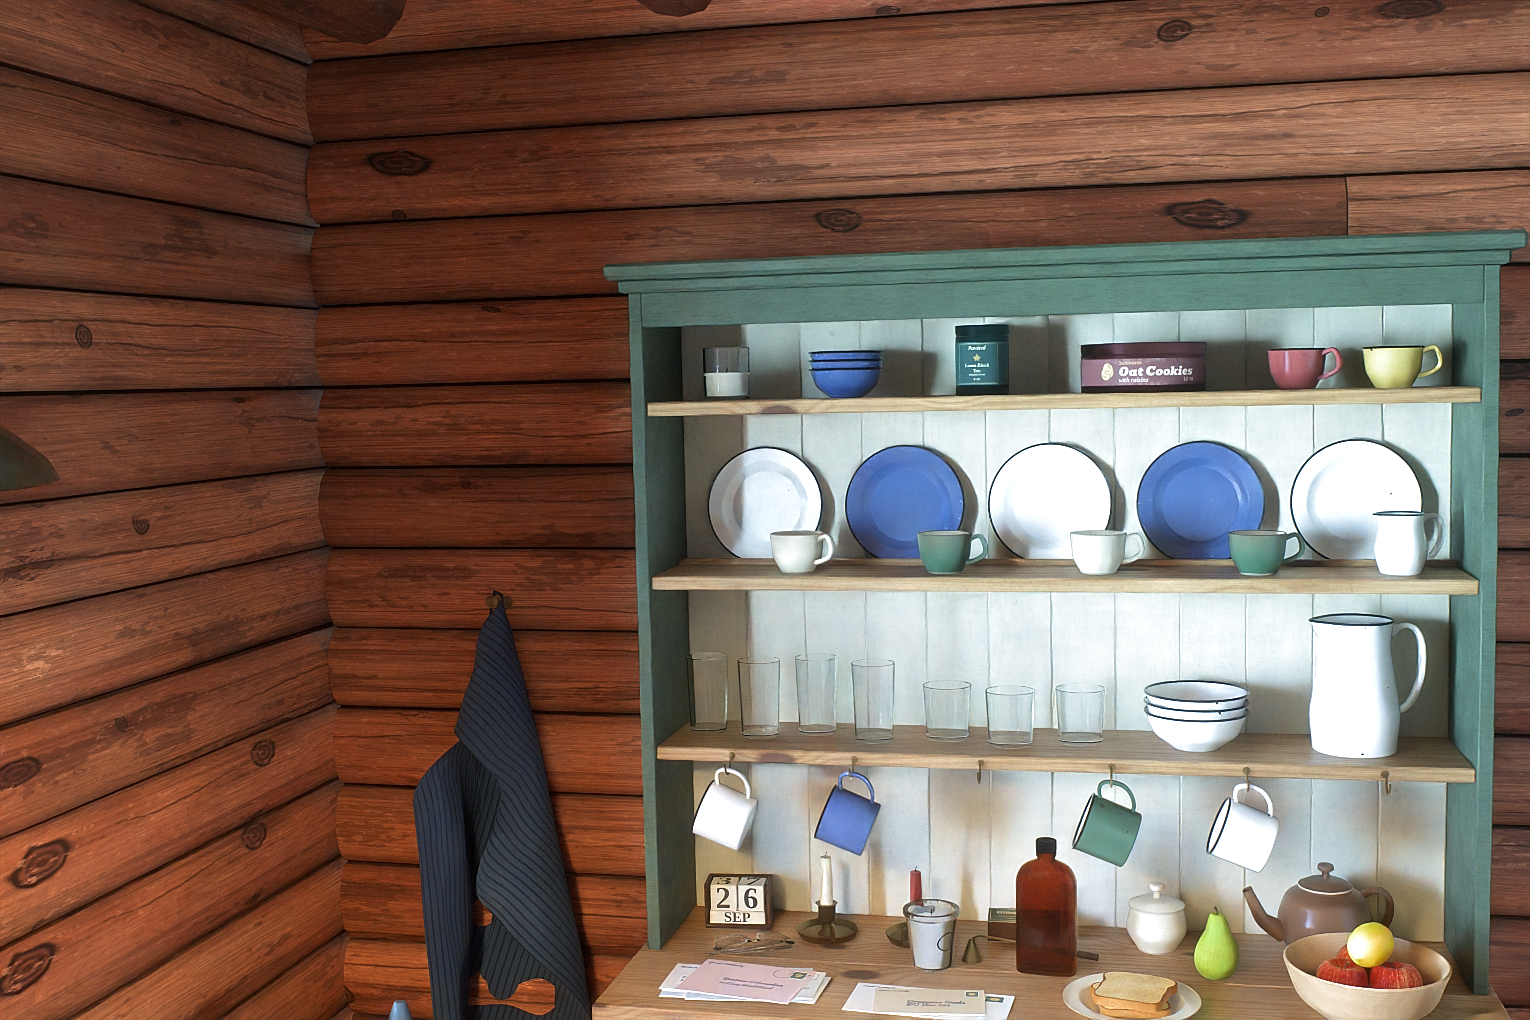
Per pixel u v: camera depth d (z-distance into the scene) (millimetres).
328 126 2897
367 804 2984
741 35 2713
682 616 2728
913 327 2634
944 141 2634
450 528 2895
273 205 2819
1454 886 2442
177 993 2497
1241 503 2524
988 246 2632
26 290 2187
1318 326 2490
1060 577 2413
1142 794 2612
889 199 2686
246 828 2737
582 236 2790
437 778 2752
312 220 2970
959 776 2679
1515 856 2524
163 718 2463
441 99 2831
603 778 2873
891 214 2672
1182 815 2600
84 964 2270
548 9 2775
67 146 2244
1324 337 2489
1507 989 2548
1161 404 2348
